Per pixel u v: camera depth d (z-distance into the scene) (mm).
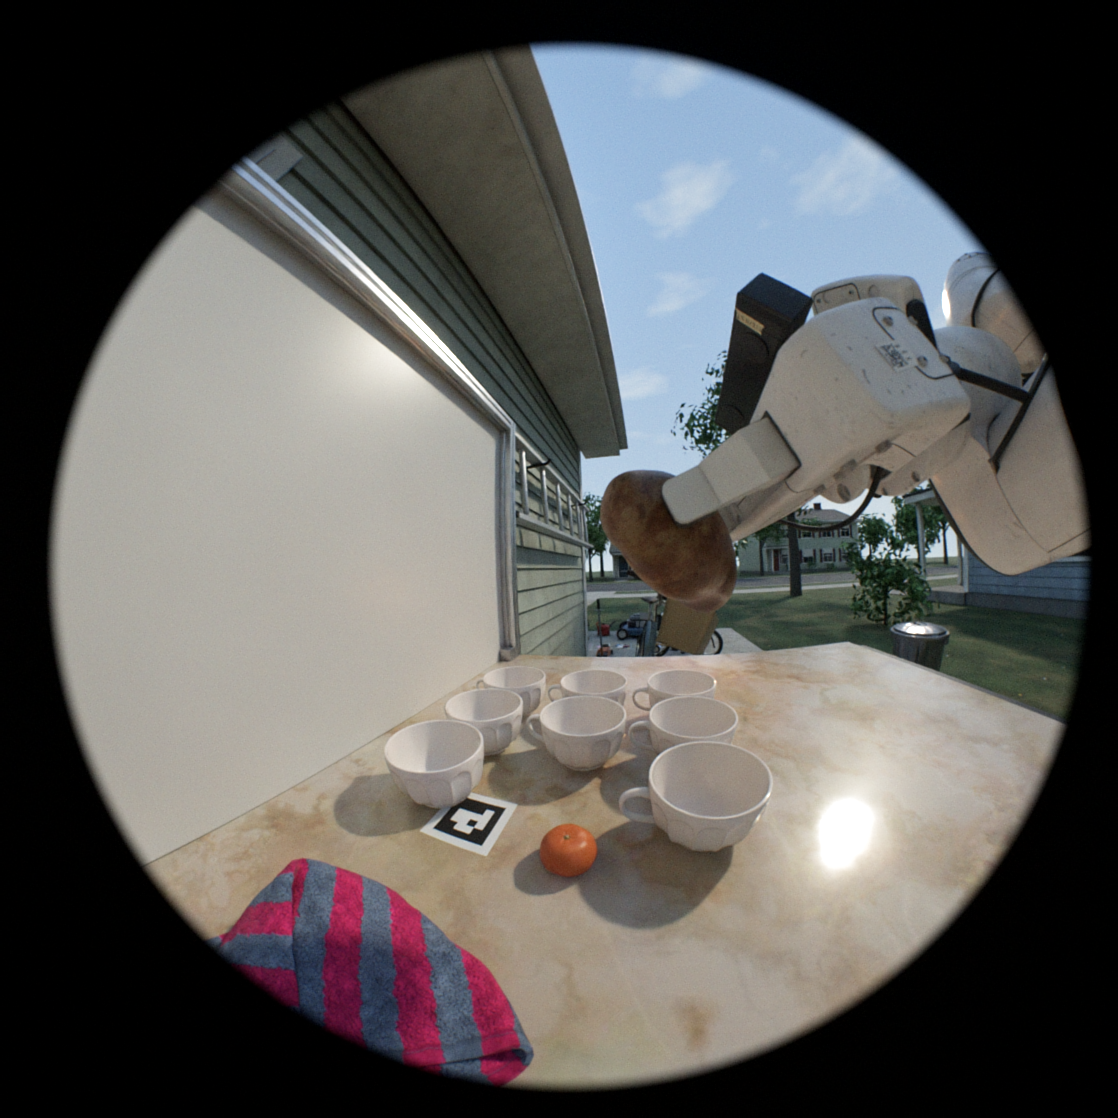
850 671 493
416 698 497
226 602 192
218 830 106
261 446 225
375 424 413
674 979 73
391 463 461
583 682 547
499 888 160
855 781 202
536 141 376
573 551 2702
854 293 67
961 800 89
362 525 402
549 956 99
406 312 391
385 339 397
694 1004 51
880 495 133
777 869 140
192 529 153
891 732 251
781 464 81
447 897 142
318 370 283
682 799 250
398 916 103
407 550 509
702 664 730
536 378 1828
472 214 617
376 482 428
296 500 285
